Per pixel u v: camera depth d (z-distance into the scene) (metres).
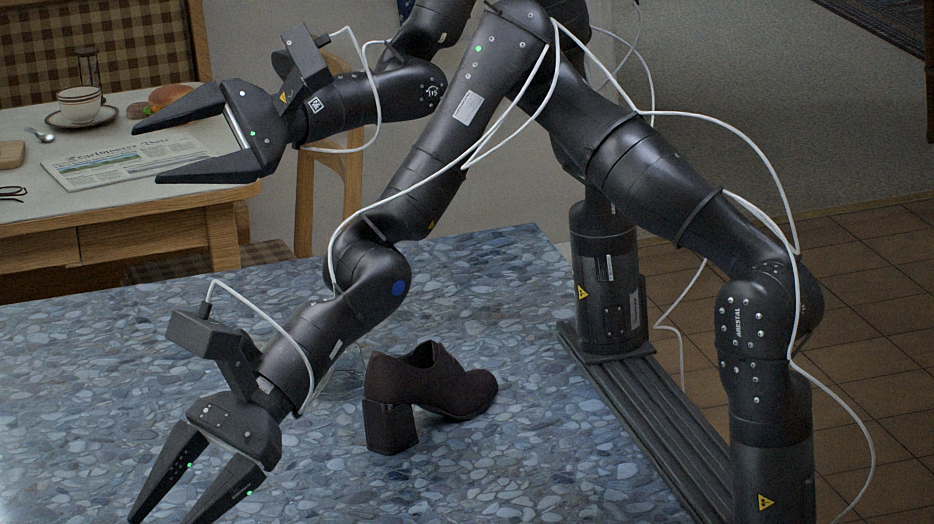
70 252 4.008
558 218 5.560
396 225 2.509
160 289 3.611
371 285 2.464
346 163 4.211
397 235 2.533
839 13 7.708
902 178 6.041
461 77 2.530
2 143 4.295
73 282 4.847
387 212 2.505
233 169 2.675
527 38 2.527
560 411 3.028
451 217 5.492
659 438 2.856
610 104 2.550
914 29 7.429
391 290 2.477
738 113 6.731
